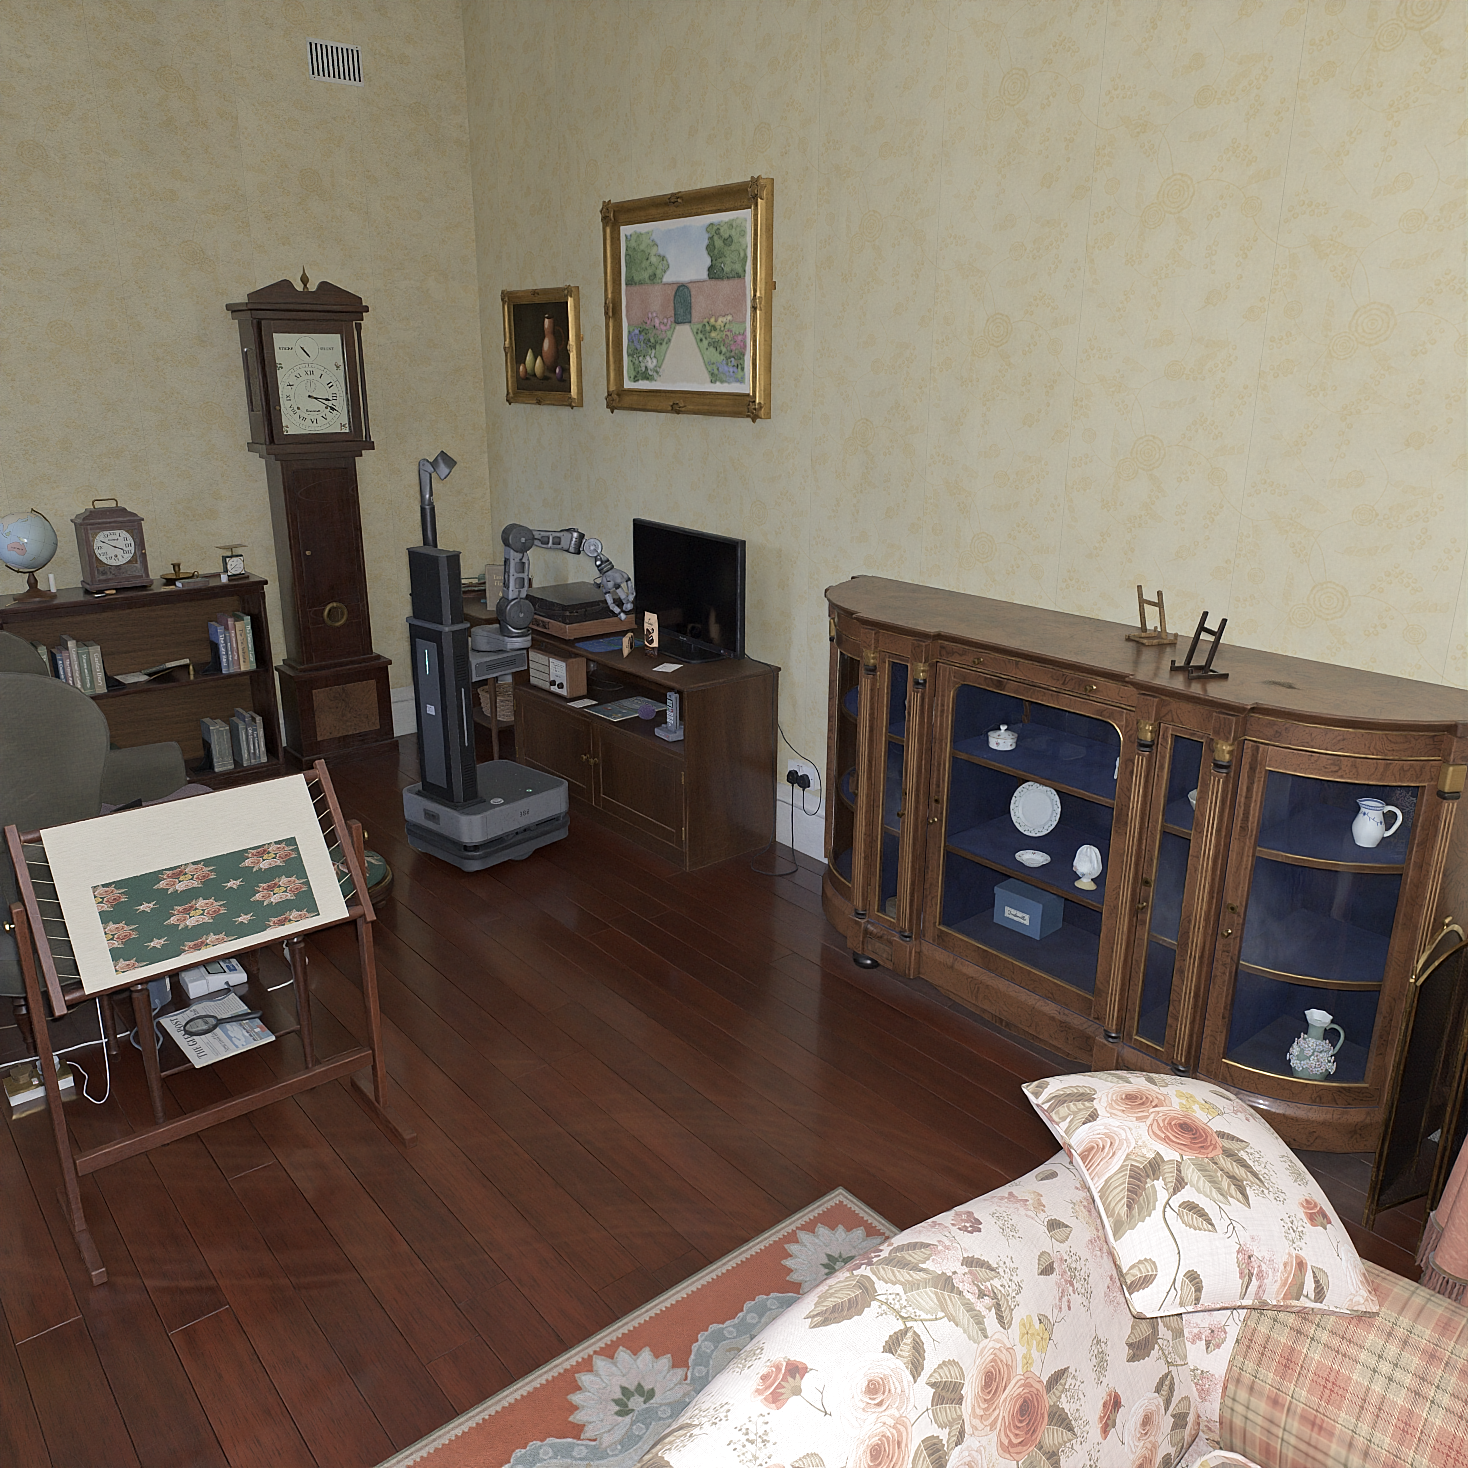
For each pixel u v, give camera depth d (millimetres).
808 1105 3027
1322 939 2864
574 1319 2353
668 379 4652
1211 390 2998
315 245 5162
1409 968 2603
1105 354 3205
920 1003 3506
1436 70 2492
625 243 4698
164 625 5086
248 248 4992
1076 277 3229
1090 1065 3203
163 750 3841
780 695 4527
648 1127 2939
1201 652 2970
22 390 4591
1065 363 3305
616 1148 2860
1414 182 2563
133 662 5040
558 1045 3286
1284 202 2776
